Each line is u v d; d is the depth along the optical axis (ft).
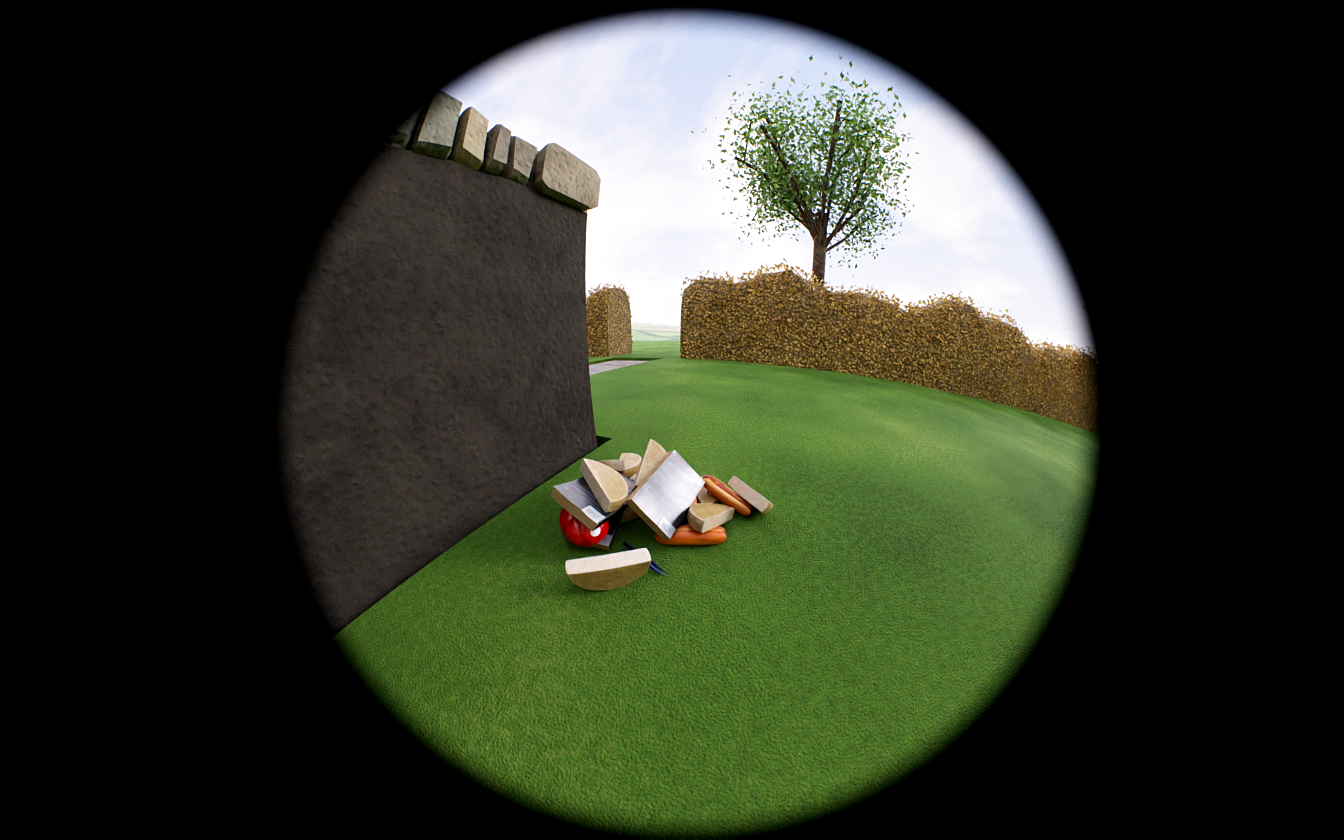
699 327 12.756
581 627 0.967
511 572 1.202
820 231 15.275
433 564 1.066
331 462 0.558
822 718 0.523
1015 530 1.066
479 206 1.101
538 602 1.055
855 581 1.174
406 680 0.376
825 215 15.202
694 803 0.270
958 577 0.949
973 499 1.633
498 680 0.599
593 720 0.553
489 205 1.169
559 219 1.844
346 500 0.632
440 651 0.601
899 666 0.624
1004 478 1.833
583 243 2.244
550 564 1.322
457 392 1.390
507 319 1.684
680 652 0.892
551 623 0.955
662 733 0.535
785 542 1.563
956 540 1.242
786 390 6.237
